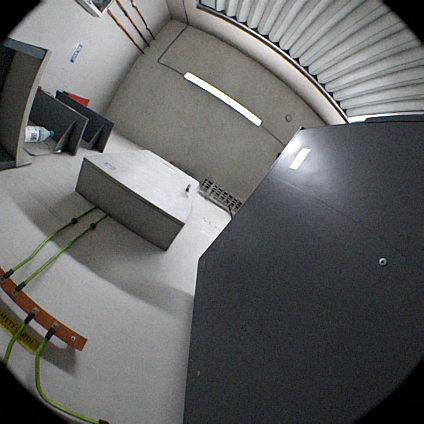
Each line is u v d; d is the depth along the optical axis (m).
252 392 0.112
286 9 0.622
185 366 0.296
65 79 0.842
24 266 0.221
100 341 0.236
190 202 0.868
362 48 0.527
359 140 0.200
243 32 1.132
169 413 0.155
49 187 0.474
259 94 1.750
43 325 0.154
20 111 0.283
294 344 0.129
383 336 0.057
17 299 0.143
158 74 1.635
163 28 1.349
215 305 0.330
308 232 0.228
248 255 0.348
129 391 0.168
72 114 0.671
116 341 0.262
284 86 1.689
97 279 0.374
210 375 0.182
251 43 1.260
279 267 0.242
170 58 1.553
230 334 0.228
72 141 0.733
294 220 0.276
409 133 0.103
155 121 1.875
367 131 0.186
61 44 0.538
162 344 0.327
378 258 0.105
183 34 1.410
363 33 0.402
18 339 0.096
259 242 0.340
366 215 0.145
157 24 1.223
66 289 0.279
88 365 0.168
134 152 0.990
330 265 0.160
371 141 0.173
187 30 1.384
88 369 0.161
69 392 0.090
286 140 1.965
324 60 0.921
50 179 0.506
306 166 0.329
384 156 0.142
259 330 0.188
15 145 0.329
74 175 0.655
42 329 0.157
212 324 0.289
